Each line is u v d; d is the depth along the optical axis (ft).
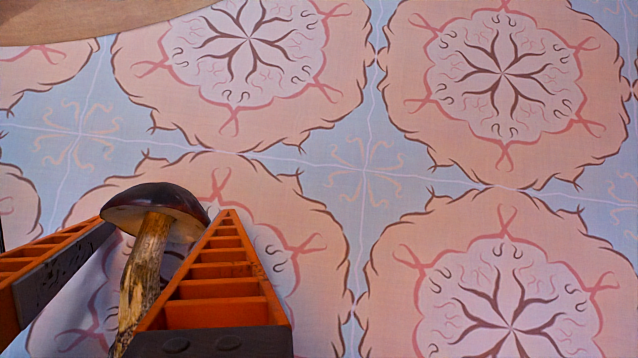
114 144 0.702
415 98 0.766
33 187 0.672
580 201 0.729
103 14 0.744
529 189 0.729
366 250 0.679
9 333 0.438
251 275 0.457
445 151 0.739
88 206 0.670
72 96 0.721
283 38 0.783
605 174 0.747
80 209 0.667
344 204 0.699
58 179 0.679
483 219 0.708
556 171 0.743
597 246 0.708
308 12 0.803
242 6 0.796
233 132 0.722
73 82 0.728
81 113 0.713
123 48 0.753
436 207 0.709
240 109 0.736
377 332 0.645
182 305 0.382
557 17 0.838
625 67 0.815
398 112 0.755
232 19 0.786
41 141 0.695
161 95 0.733
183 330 0.343
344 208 0.697
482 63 0.796
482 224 0.706
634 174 0.751
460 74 0.786
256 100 0.743
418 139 0.743
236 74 0.755
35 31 0.733
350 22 0.803
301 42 0.783
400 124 0.749
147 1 0.758
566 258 0.699
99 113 0.715
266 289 0.400
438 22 0.816
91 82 0.731
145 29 0.767
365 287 0.663
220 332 0.339
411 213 0.703
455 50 0.801
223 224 0.602
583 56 0.816
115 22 0.753
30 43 0.739
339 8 0.810
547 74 0.799
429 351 0.642
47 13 0.726
